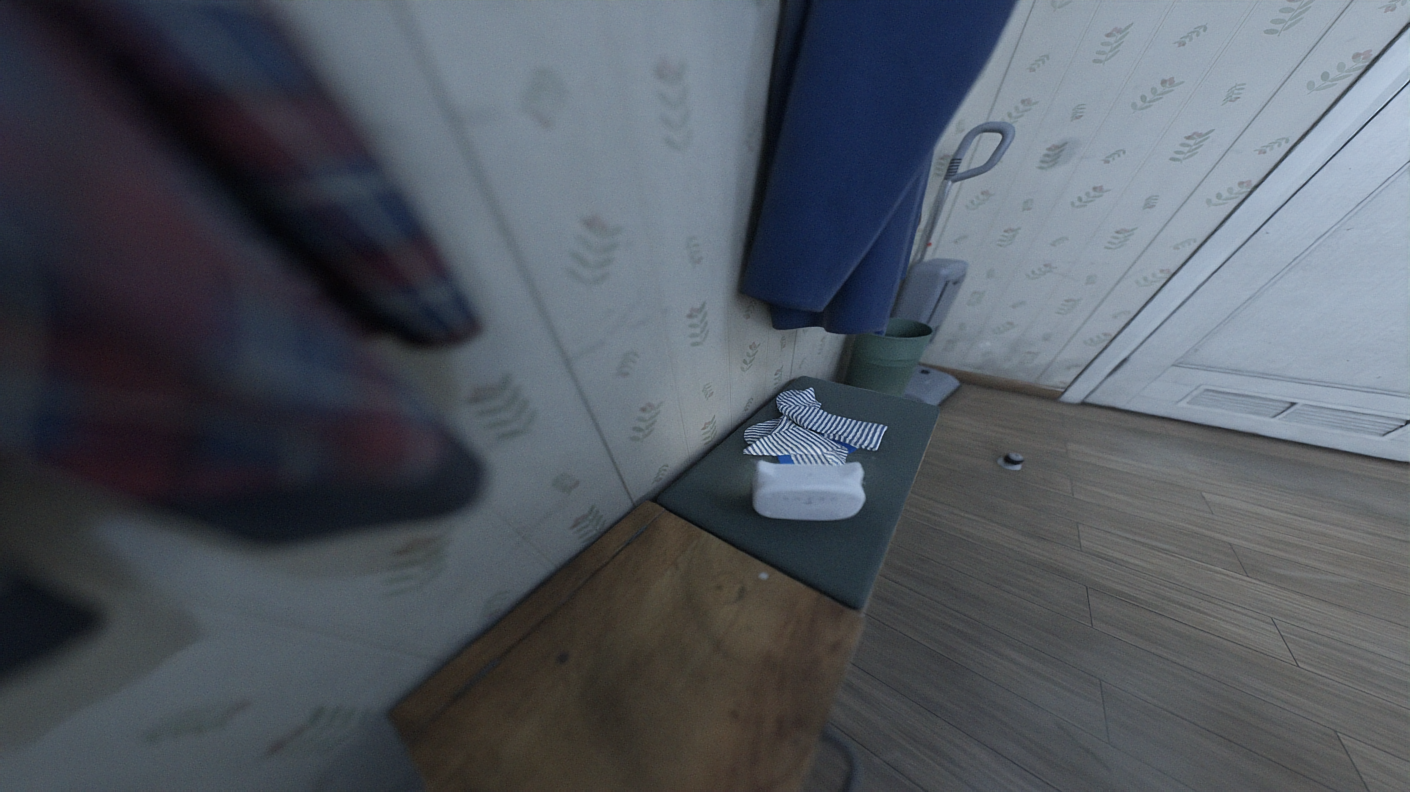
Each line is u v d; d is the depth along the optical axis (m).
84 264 0.052
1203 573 0.742
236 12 0.090
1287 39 0.710
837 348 1.109
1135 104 0.853
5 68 0.053
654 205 0.322
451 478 0.136
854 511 0.428
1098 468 1.025
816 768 0.512
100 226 0.054
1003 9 0.290
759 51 0.345
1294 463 1.012
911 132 0.339
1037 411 1.294
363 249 0.126
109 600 0.166
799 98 0.323
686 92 0.300
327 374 0.089
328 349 0.093
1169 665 0.604
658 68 0.271
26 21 0.063
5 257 0.068
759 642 0.338
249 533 0.127
